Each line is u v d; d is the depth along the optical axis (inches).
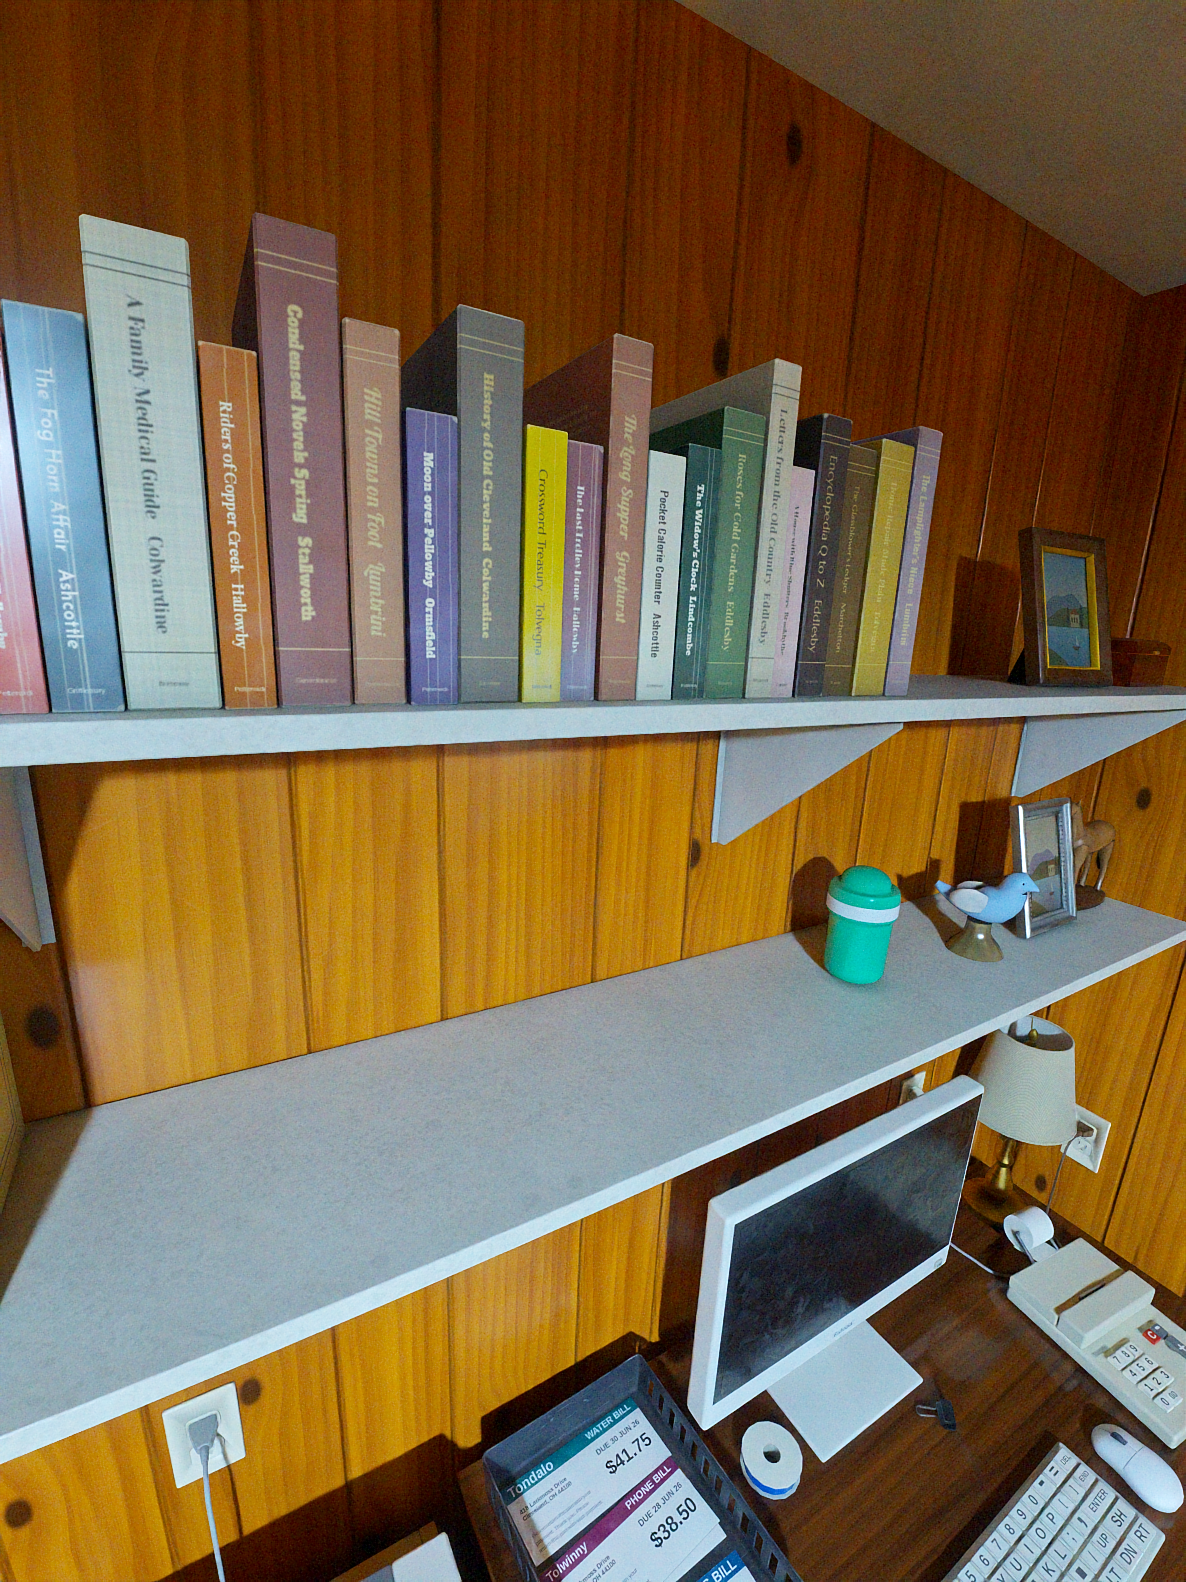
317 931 26.41
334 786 25.50
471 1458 37.44
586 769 30.92
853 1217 37.40
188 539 12.99
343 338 13.55
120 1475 27.26
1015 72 27.34
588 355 17.26
